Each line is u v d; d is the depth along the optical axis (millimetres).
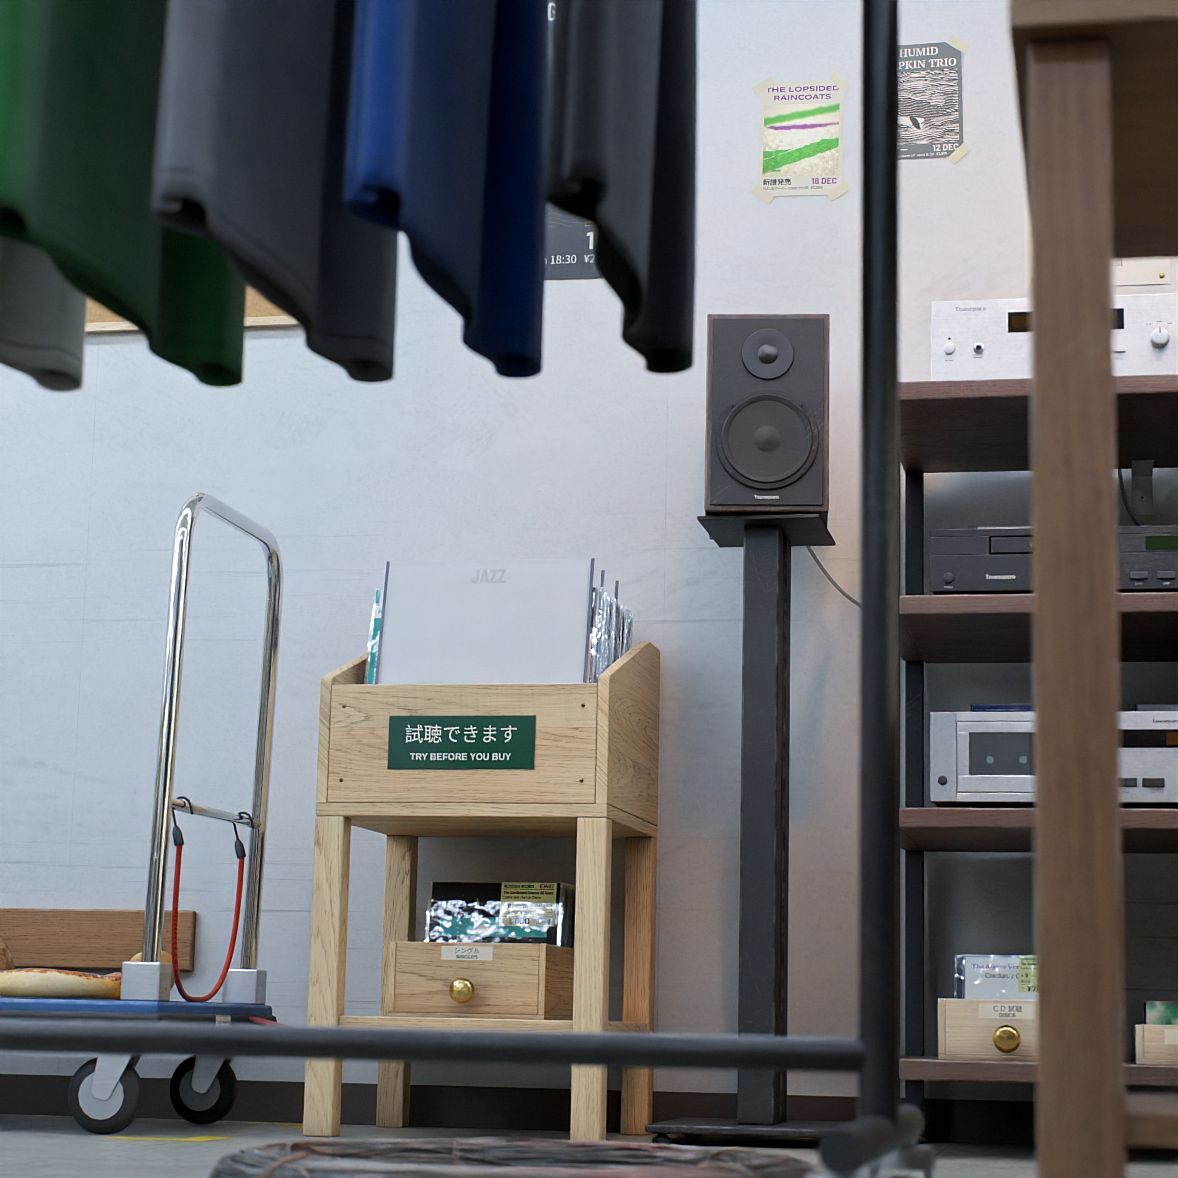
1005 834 3284
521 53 1852
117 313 1753
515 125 1844
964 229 3825
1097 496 1375
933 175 3849
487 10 1720
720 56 3949
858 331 3831
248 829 3885
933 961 3649
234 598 3953
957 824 3191
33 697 3991
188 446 4012
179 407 4027
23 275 1903
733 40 3950
